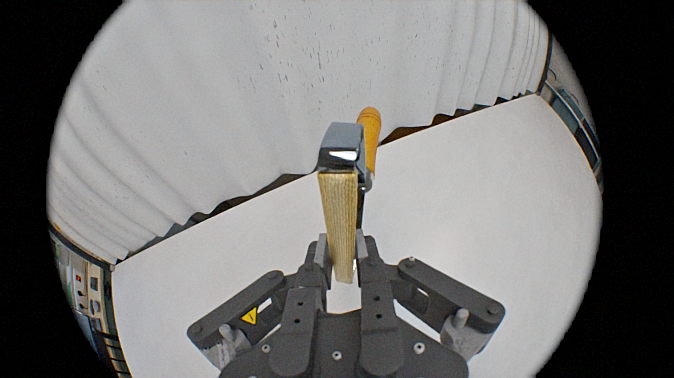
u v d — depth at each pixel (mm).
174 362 261
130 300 347
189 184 357
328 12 197
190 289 351
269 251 370
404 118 444
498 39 277
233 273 358
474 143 407
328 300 310
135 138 225
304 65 264
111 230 326
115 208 296
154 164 278
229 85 249
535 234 271
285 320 65
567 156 318
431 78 345
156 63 166
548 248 244
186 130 271
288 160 410
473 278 276
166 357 266
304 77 282
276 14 188
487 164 374
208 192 404
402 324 61
